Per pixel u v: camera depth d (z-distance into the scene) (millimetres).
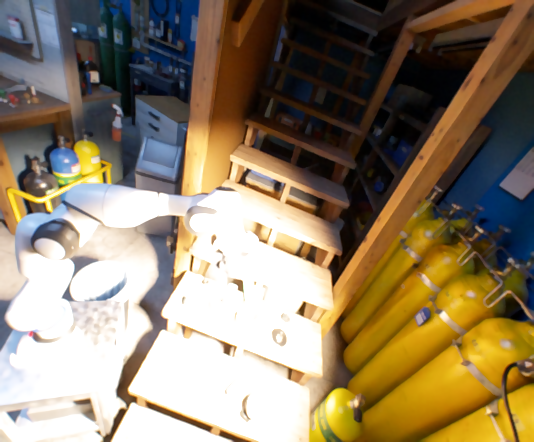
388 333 1592
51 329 858
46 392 869
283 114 3673
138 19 3734
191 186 1162
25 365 900
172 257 2190
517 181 1561
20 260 675
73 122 1966
